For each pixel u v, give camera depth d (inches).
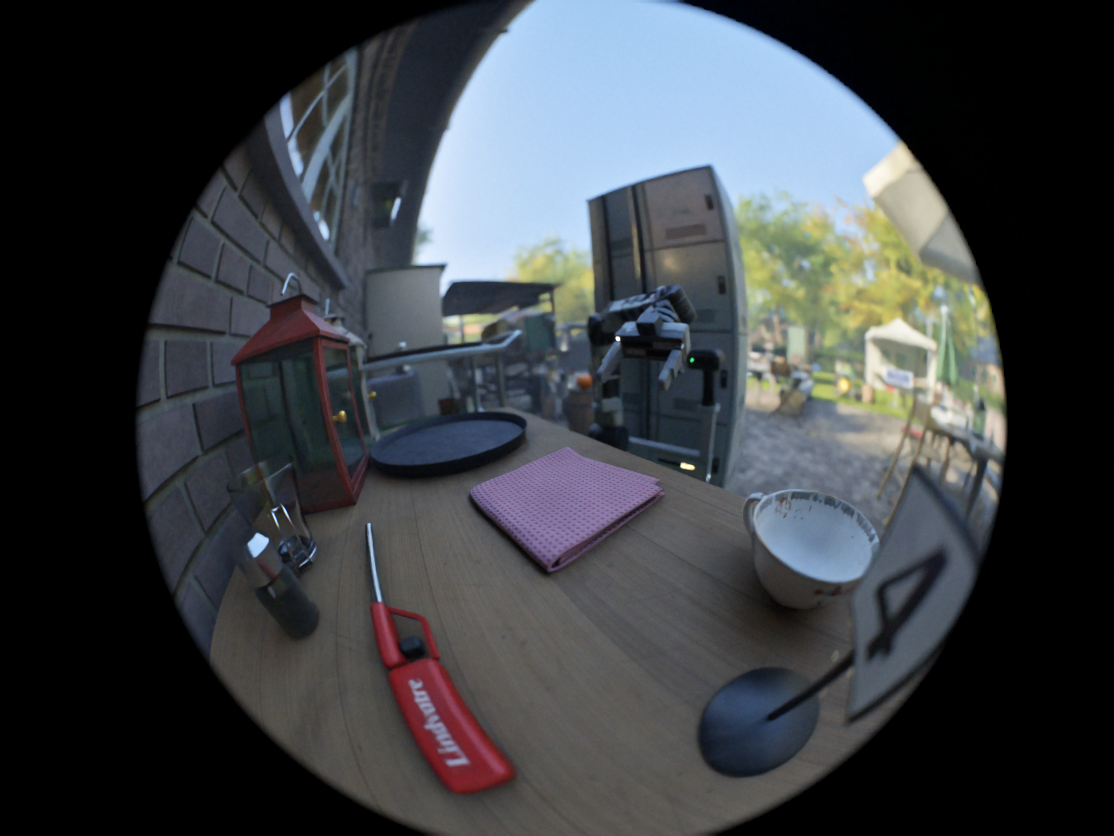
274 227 7.51
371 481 12.64
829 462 73.62
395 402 73.54
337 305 33.32
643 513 9.60
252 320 8.30
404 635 4.42
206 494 3.25
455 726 2.11
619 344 16.40
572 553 7.53
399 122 26.07
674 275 30.26
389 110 21.80
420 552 7.64
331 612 4.28
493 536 8.73
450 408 38.77
